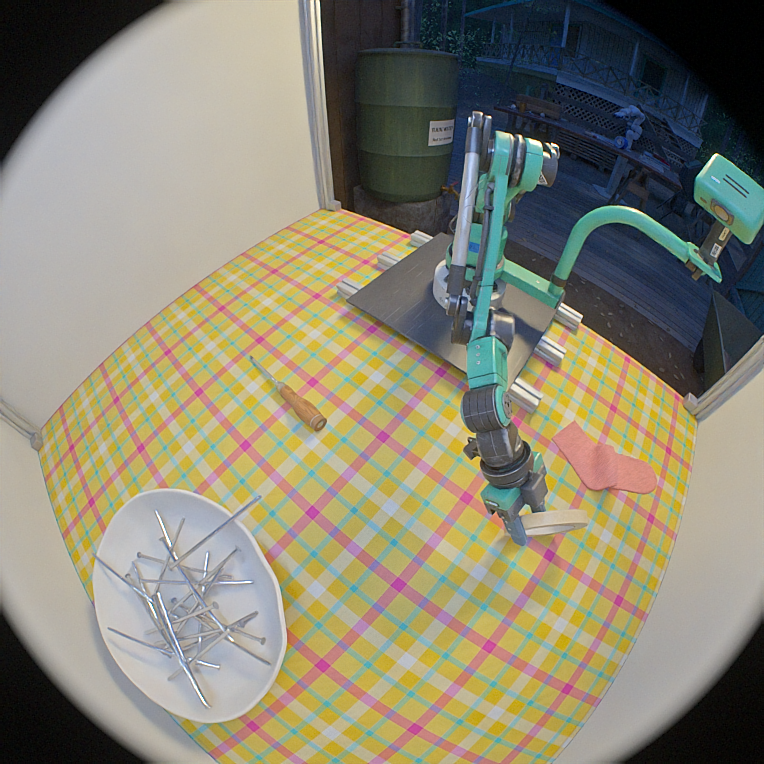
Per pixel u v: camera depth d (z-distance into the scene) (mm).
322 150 742
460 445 503
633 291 1906
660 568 363
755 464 266
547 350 574
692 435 495
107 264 496
